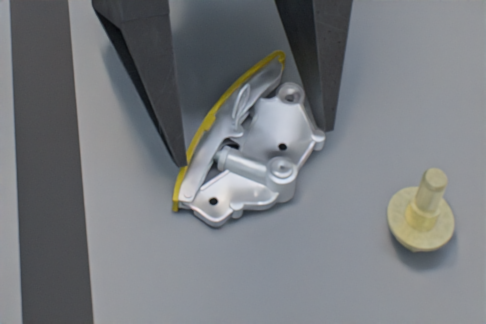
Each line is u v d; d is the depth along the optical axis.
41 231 0.573
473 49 0.668
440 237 0.571
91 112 0.621
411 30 0.674
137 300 0.554
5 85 0.627
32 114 0.617
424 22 0.678
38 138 0.607
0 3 0.663
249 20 0.669
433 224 0.570
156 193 0.592
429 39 0.671
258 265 0.571
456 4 0.689
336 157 0.614
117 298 0.554
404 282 0.571
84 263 0.564
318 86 0.604
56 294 0.553
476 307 0.566
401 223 0.574
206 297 0.558
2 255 0.564
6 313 0.545
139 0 0.561
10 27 0.653
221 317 0.552
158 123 0.599
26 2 0.665
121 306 0.552
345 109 0.635
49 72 0.635
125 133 0.614
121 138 0.612
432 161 0.617
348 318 0.557
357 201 0.598
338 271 0.572
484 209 0.601
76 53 0.645
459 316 0.562
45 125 0.613
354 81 0.647
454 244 0.587
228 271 0.568
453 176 0.612
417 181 0.609
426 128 0.631
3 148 0.602
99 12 0.608
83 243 0.571
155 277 0.563
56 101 0.623
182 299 0.556
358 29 0.671
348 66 0.654
